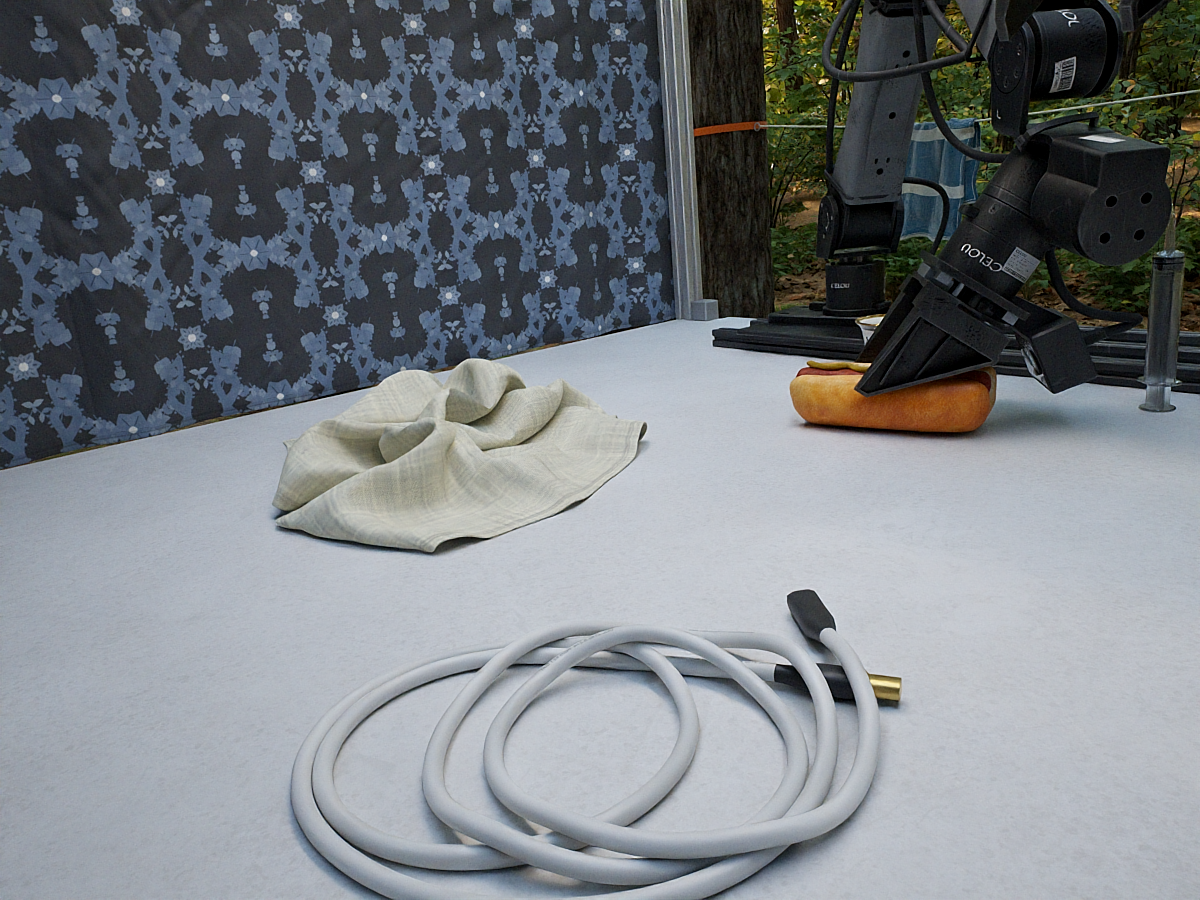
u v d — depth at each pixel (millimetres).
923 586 456
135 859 310
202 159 923
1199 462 592
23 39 810
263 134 950
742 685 370
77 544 622
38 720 403
